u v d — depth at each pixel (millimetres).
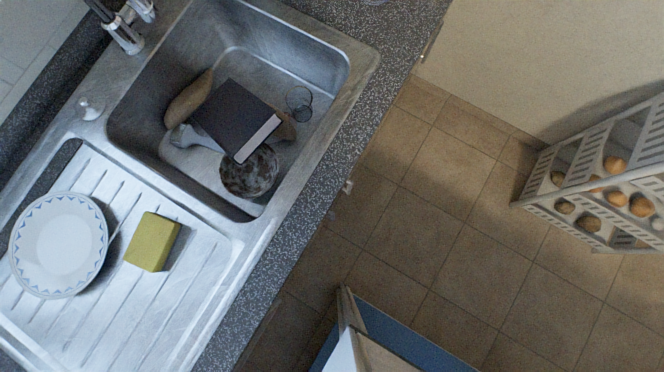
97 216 602
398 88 634
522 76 1171
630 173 846
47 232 615
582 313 1357
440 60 1338
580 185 1029
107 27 602
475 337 1364
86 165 642
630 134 1082
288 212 600
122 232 614
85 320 587
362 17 668
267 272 582
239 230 597
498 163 1497
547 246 1417
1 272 612
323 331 1403
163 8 696
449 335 1371
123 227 616
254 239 592
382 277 1431
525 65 1120
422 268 1429
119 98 662
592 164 1031
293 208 601
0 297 603
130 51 671
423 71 1465
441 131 1541
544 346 1342
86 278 581
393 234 1464
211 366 557
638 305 1349
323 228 1486
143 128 758
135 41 658
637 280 1368
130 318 583
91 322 586
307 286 1442
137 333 578
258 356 1397
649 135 851
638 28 806
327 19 671
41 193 634
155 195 624
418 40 651
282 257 586
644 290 1359
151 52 677
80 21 646
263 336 1412
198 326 569
